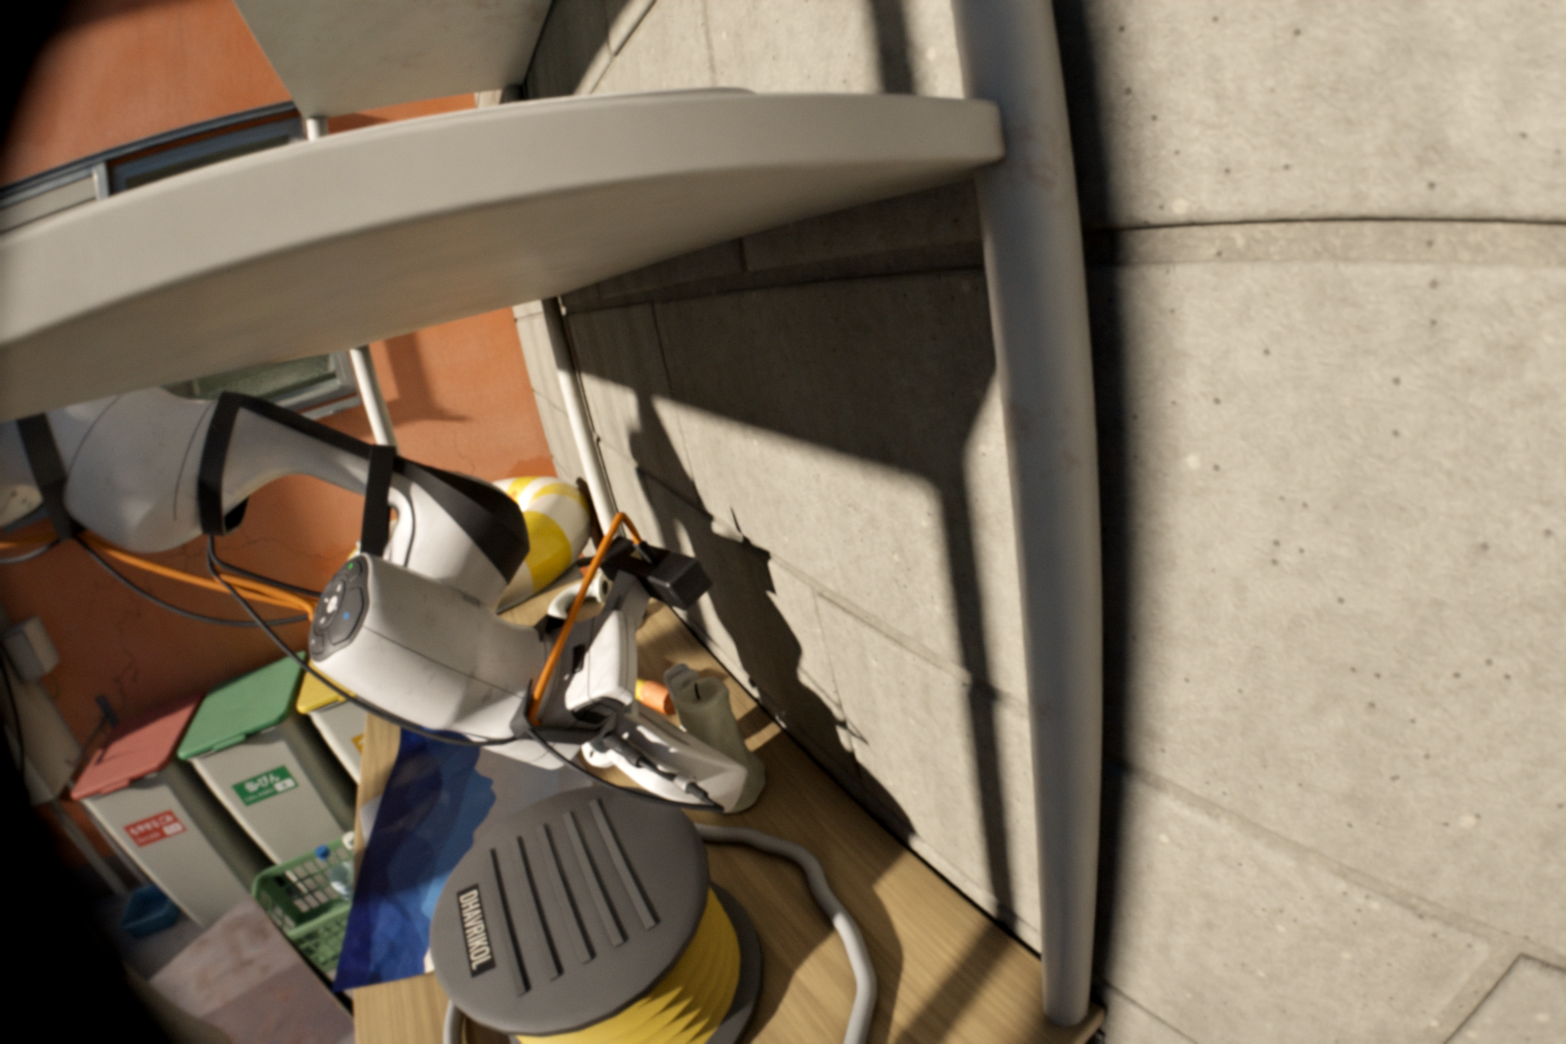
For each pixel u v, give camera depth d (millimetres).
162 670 982
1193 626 187
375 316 236
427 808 473
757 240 328
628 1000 231
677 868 309
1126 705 219
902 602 324
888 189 193
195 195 54
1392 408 125
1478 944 123
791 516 401
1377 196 113
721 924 336
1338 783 156
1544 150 83
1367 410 129
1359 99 109
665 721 451
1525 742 110
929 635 313
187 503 259
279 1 327
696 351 450
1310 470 145
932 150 137
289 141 1082
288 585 292
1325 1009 172
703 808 319
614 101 93
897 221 238
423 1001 288
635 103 95
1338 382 133
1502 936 119
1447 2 87
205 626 1071
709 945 307
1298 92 118
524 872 300
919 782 383
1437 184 102
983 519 252
